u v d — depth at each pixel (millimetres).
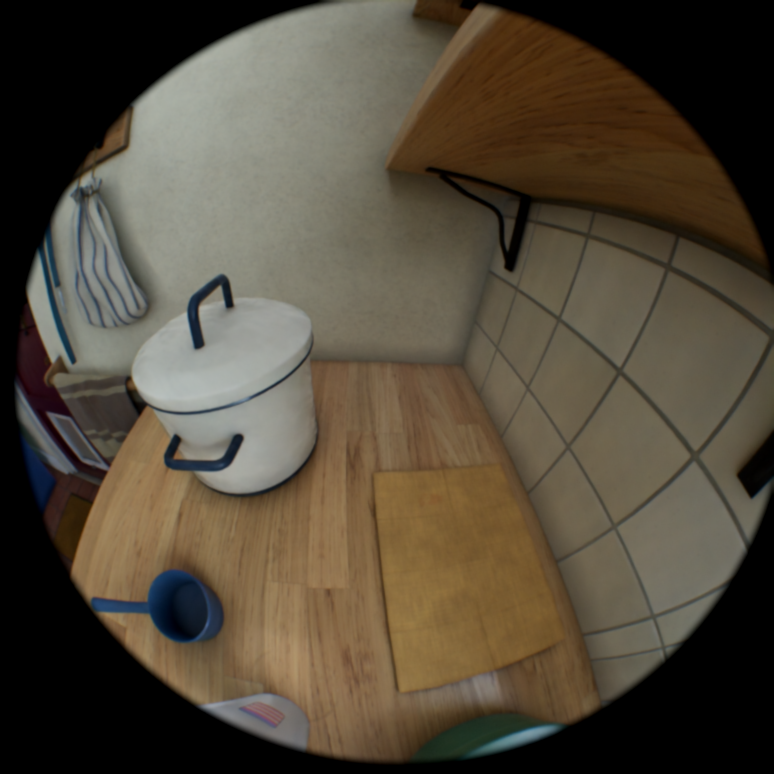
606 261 182
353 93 215
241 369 177
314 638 146
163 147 182
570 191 173
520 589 196
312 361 482
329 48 151
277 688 94
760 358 50
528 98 53
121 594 95
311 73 179
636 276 151
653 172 58
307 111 223
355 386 440
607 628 117
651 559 110
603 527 172
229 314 231
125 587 105
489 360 424
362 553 226
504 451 362
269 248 348
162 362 160
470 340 499
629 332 167
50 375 269
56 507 442
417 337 492
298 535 229
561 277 248
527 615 171
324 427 357
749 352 59
